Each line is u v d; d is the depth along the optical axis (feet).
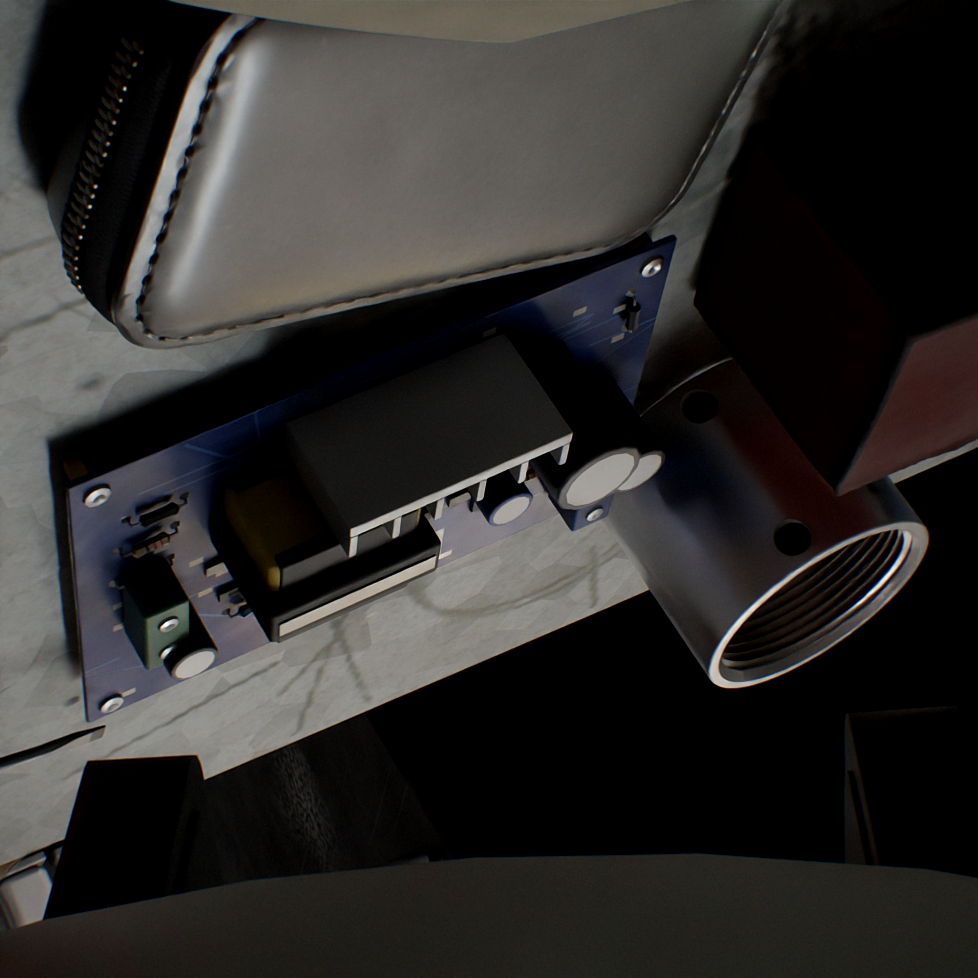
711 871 0.189
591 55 1.115
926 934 0.179
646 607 5.900
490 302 1.438
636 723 5.713
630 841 5.535
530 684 5.728
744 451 1.621
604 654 5.806
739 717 5.766
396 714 5.636
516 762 5.605
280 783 6.409
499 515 1.517
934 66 1.489
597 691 5.746
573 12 0.830
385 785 5.680
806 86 1.428
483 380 1.401
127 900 0.268
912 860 0.262
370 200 1.116
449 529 1.591
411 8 0.796
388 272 1.176
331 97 1.038
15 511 1.347
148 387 1.318
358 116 1.059
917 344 1.367
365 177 1.099
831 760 5.738
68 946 0.189
